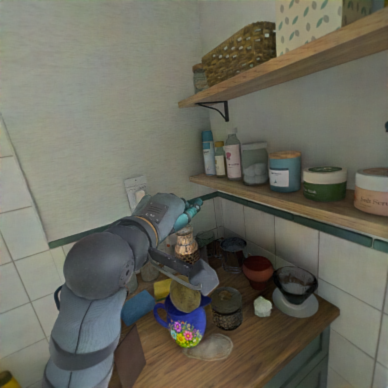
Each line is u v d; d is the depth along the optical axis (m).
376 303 0.489
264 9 0.556
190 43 0.793
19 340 0.681
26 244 0.644
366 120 0.425
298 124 0.554
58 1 0.587
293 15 0.368
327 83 0.470
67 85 0.631
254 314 0.589
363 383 0.569
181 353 0.512
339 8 0.314
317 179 0.424
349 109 0.446
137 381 0.465
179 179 0.872
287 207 0.466
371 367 0.538
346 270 0.532
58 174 0.659
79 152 0.677
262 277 0.625
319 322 0.540
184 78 0.805
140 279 0.803
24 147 0.607
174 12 0.745
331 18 0.325
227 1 0.655
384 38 0.308
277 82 0.542
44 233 0.661
